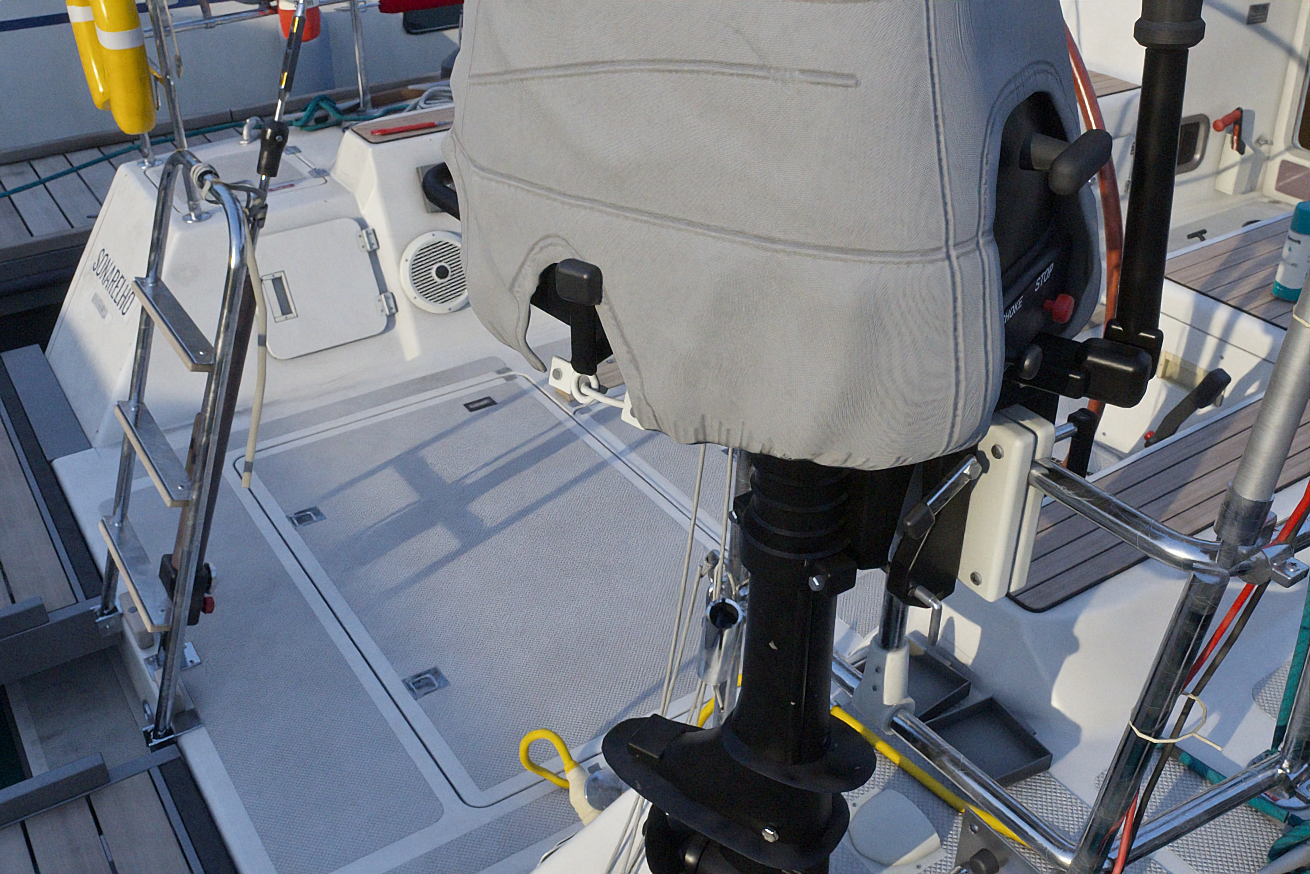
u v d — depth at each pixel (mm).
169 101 2970
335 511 2763
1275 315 2572
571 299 796
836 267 700
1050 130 901
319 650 2376
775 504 958
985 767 1583
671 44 706
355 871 1945
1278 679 1702
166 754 2149
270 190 3274
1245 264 2787
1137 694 1658
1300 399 764
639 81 727
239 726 2206
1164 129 796
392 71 5931
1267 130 4276
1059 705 1637
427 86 3898
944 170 683
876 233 688
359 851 1977
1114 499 898
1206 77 4013
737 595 1356
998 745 1614
